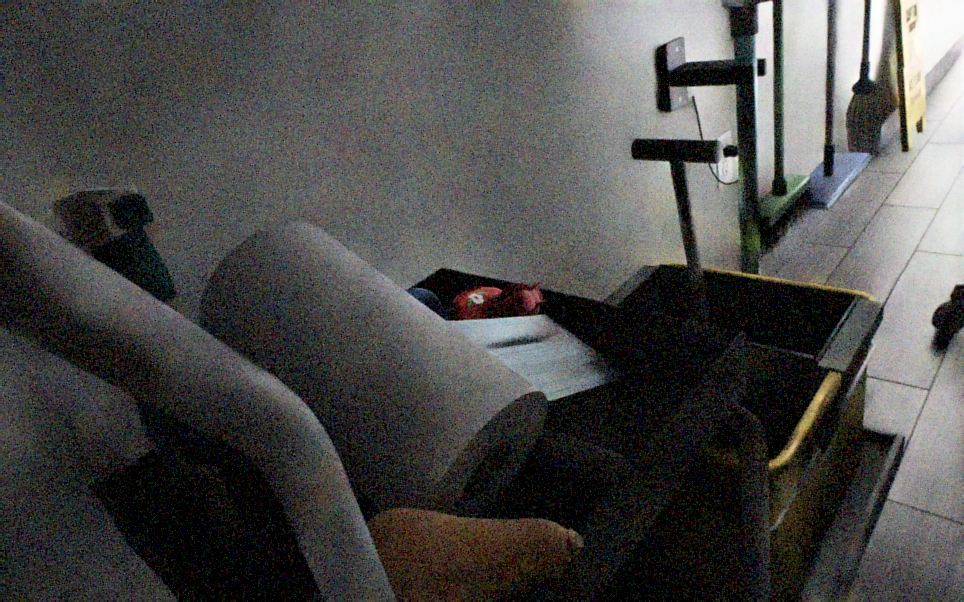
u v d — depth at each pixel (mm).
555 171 983
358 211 725
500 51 852
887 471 947
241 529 459
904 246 1803
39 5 480
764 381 846
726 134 1407
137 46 533
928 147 2398
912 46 2341
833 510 910
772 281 956
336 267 457
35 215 500
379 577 220
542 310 646
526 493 474
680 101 1215
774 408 855
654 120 1179
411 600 312
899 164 2310
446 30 777
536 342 534
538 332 565
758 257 1255
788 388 827
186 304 598
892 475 975
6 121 477
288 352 422
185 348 157
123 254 401
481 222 879
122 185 542
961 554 976
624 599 872
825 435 787
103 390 557
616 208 1131
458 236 850
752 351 836
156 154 558
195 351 159
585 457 462
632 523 413
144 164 552
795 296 941
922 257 1735
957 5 3159
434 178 802
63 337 139
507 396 391
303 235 481
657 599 836
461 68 805
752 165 1169
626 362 595
